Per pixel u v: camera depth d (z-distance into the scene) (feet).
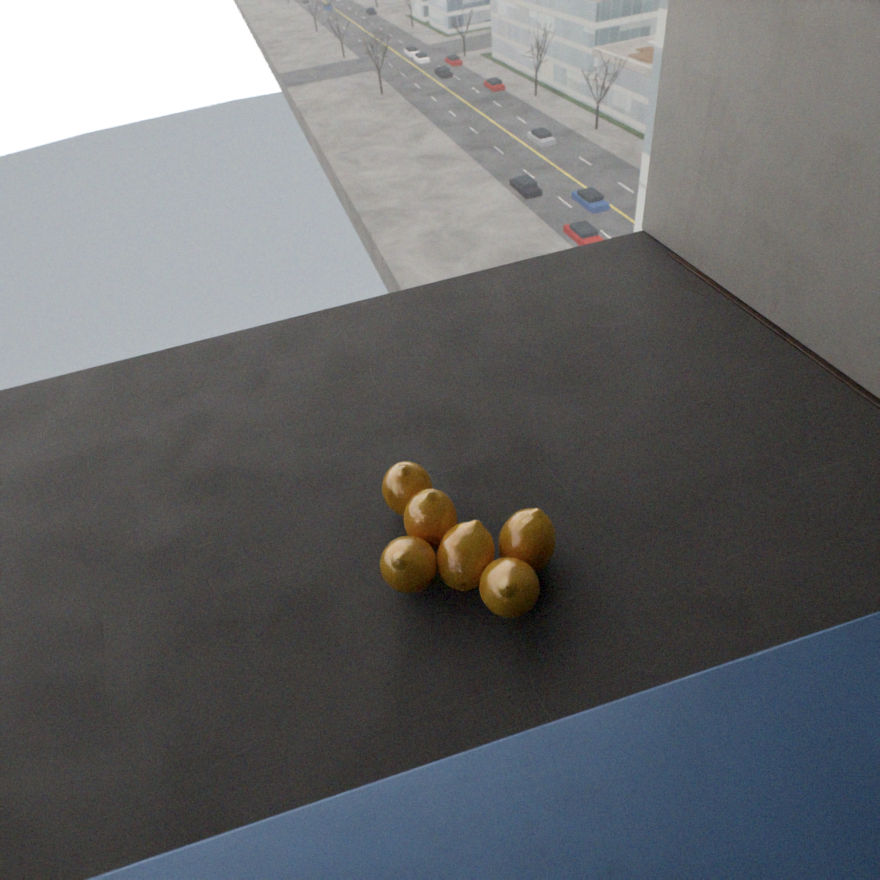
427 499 2.338
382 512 2.697
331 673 2.181
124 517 2.845
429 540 2.366
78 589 2.573
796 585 2.233
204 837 1.847
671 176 3.836
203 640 2.333
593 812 1.093
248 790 1.930
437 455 2.917
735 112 3.202
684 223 3.839
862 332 2.836
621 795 1.108
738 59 3.090
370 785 1.165
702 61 3.325
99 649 2.354
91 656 2.335
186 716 2.125
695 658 2.079
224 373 3.603
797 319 3.183
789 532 2.399
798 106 2.833
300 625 2.334
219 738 2.057
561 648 2.156
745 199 3.300
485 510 2.642
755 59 2.991
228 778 1.962
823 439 2.728
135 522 2.815
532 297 3.839
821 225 2.890
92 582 2.591
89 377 3.729
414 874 1.055
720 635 2.128
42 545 2.775
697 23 3.286
